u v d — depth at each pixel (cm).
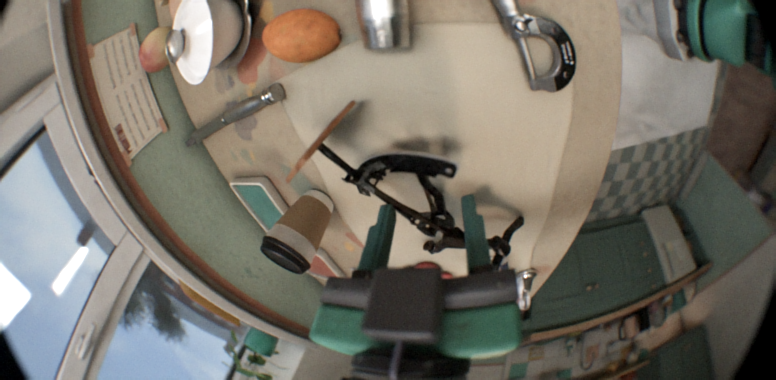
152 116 20.2
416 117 17.5
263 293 42.5
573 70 9.1
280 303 46.6
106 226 13.1
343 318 9.5
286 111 21.0
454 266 31.0
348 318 9.4
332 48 14.8
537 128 14.2
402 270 9.1
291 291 51.4
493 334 6.4
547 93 12.0
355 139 20.8
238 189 34.4
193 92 23.6
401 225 27.5
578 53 8.7
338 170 24.3
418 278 8.5
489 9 9.9
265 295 42.9
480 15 10.5
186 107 26.8
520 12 8.3
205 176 33.2
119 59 9.2
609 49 6.5
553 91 10.8
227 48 13.2
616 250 72.8
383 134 19.5
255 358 34.7
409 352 6.7
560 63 9.3
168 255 20.7
